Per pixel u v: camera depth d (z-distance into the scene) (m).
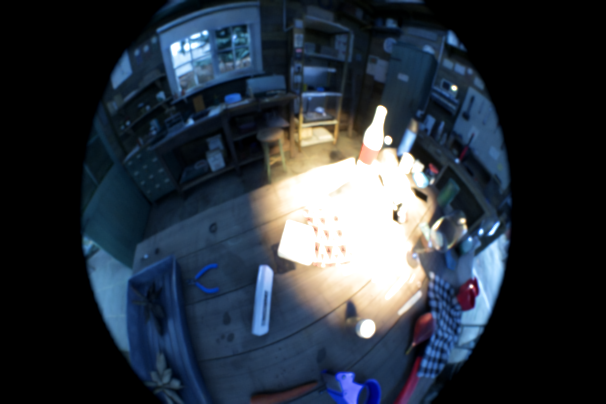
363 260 0.348
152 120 0.957
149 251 0.316
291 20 0.966
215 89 1.264
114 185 0.634
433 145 1.024
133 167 0.865
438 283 0.258
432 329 0.149
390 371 0.152
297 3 0.782
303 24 0.822
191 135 1.091
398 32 0.811
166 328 0.187
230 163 1.691
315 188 0.517
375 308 0.267
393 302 0.267
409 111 1.235
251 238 0.392
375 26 0.998
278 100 1.309
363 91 2.151
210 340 0.209
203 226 0.407
